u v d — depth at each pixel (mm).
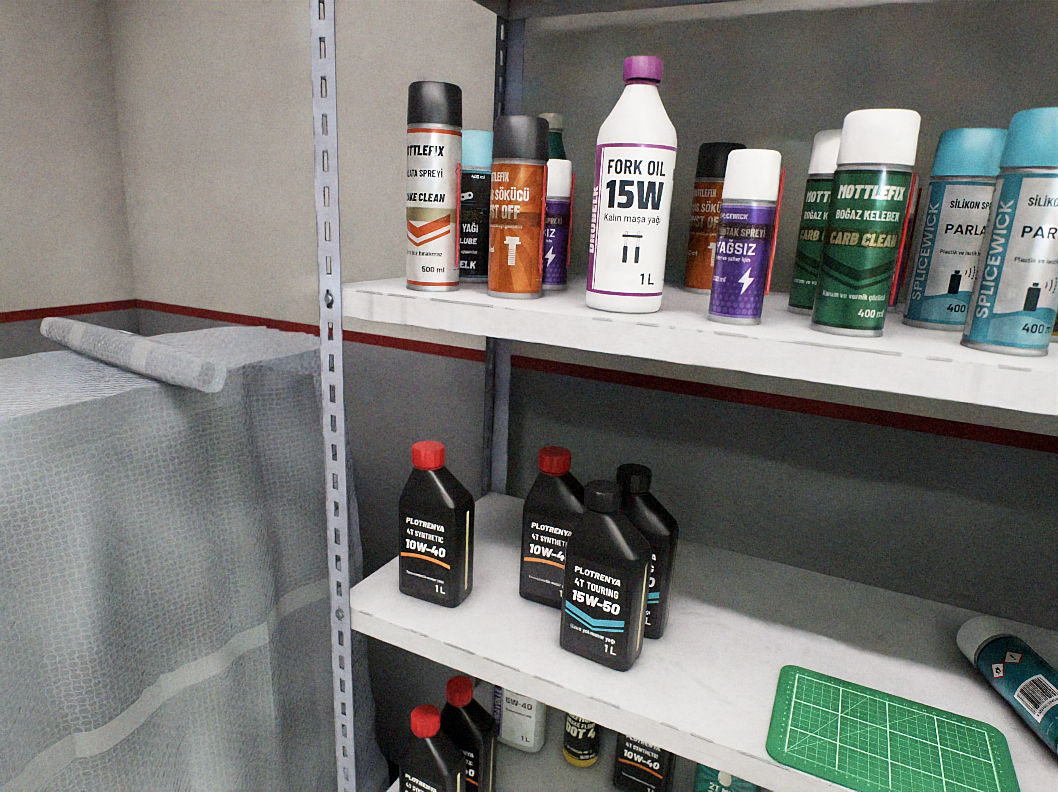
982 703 784
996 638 809
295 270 1499
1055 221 533
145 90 1589
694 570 1060
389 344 1426
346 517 880
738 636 895
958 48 884
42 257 1551
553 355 1257
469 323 732
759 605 970
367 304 790
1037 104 860
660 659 841
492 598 957
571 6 1045
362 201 1375
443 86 745
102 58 1597
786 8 963
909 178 589
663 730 736
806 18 955
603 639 811
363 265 1410
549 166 840
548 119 971
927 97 912
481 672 838
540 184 746
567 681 793
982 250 581
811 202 734
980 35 871
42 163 1518
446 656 859
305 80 1373
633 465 873
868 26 924
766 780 693
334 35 727
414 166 770
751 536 1162
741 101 1018
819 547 1114
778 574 1059
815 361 582
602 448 1254
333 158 761
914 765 685
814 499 1100
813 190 730
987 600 1016
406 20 1240
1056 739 682
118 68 1614
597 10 1029
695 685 796
